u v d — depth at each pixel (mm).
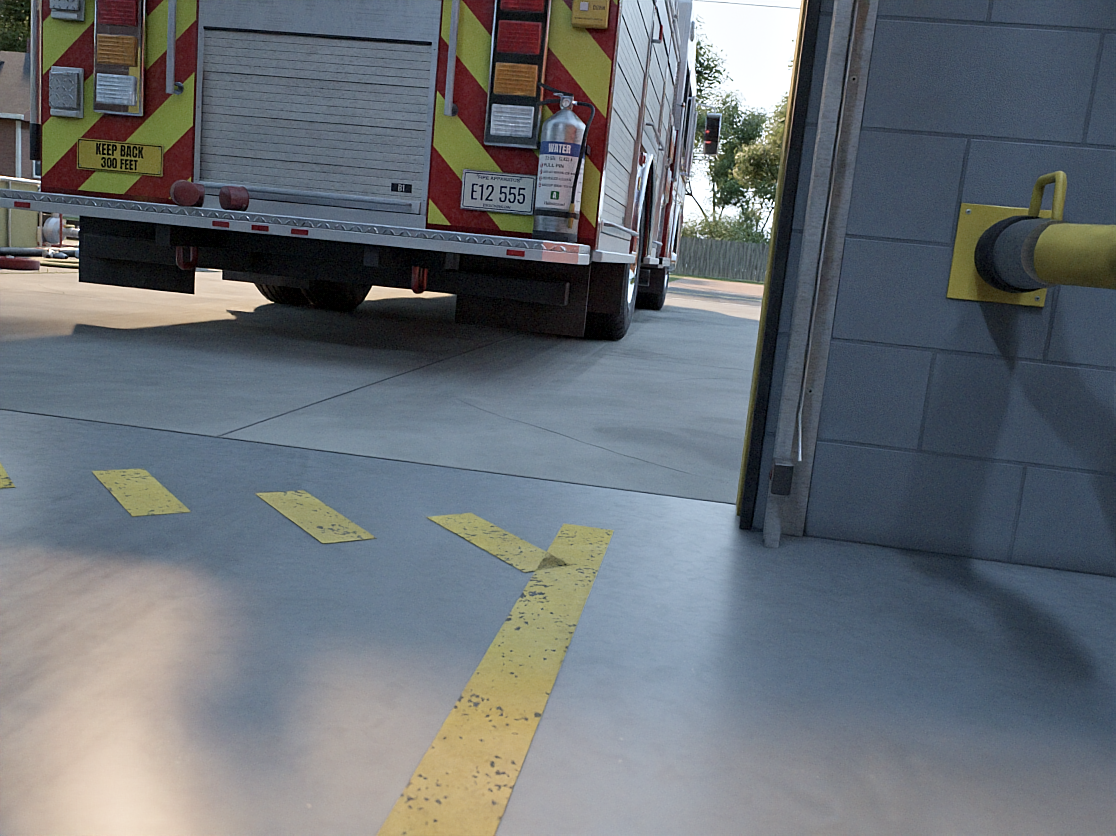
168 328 4566
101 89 4175
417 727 1079
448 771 993
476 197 4042
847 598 1657
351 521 1815
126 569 1468
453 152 4040
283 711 1086
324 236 3735
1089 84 1814
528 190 4005
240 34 4107
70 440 2234
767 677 1302
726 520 2091
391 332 5395
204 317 5224
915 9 1840
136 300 5826
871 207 1905
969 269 1890
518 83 3904
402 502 1985
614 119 4375
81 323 4433
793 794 1016
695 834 928
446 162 4051
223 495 1910
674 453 2753
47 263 8114
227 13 4097
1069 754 1166
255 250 4246
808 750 1113
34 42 4278
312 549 1641
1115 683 1398
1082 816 1028
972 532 1970
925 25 1842
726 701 1218
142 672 1145
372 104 4073
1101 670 1443
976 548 1973
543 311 4301
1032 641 1536
